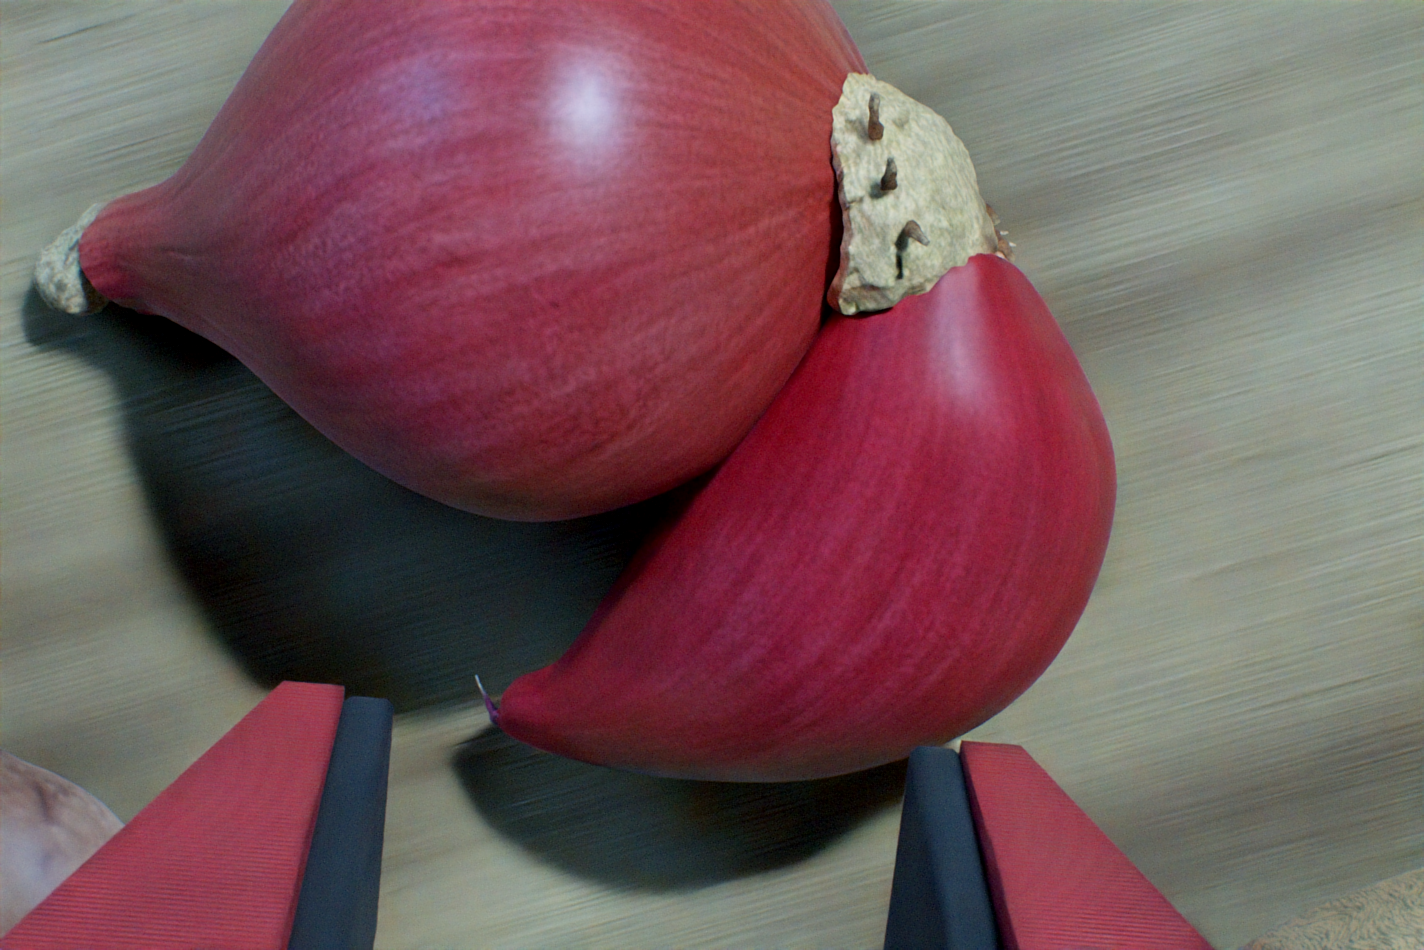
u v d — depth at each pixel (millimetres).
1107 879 112
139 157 219
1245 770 226
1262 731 225
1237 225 218
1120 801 226
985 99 217
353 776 116
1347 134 217
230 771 113
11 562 224
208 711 226
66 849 212
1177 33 216
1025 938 106
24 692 226
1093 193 218
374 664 225
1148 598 223
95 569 224
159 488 223
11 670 226
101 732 227
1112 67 216
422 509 223
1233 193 218
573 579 224
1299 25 215
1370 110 216
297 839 108
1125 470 222
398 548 224
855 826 227
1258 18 215
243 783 112
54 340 221
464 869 228
